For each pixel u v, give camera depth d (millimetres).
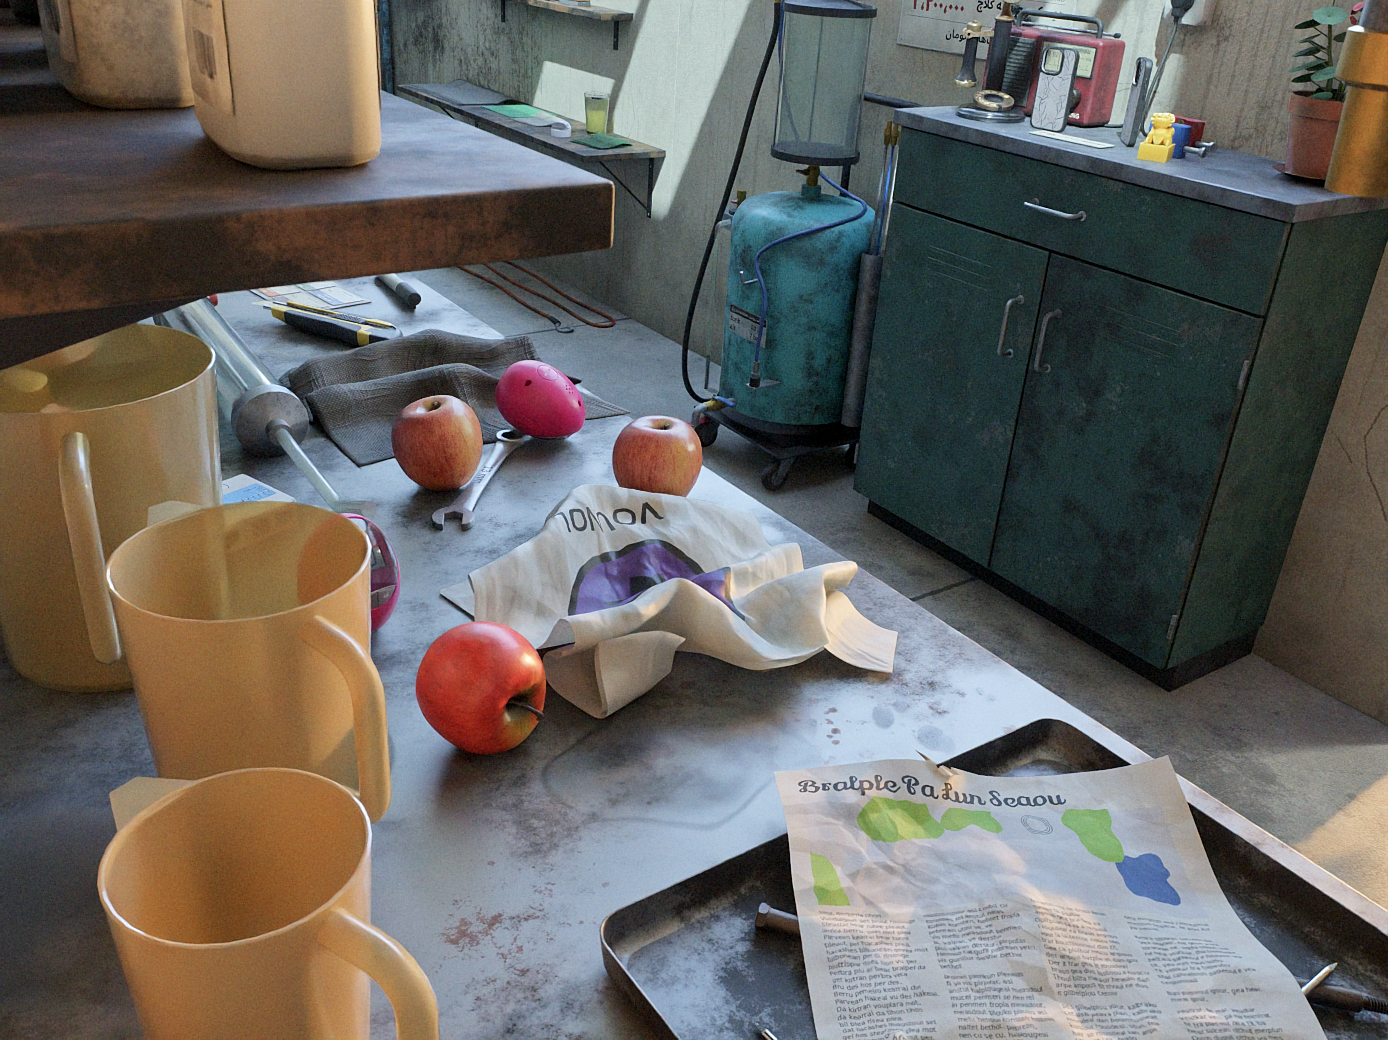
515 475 954
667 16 3671
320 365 1051
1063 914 545
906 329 2643
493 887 561
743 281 2838
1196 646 2325
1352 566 2282
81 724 648
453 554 836
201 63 330
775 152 2843
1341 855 1961
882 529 2896
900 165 2553
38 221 268
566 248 342
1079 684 2356
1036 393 2385
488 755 646
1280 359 2059
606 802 618
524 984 512
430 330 1125
